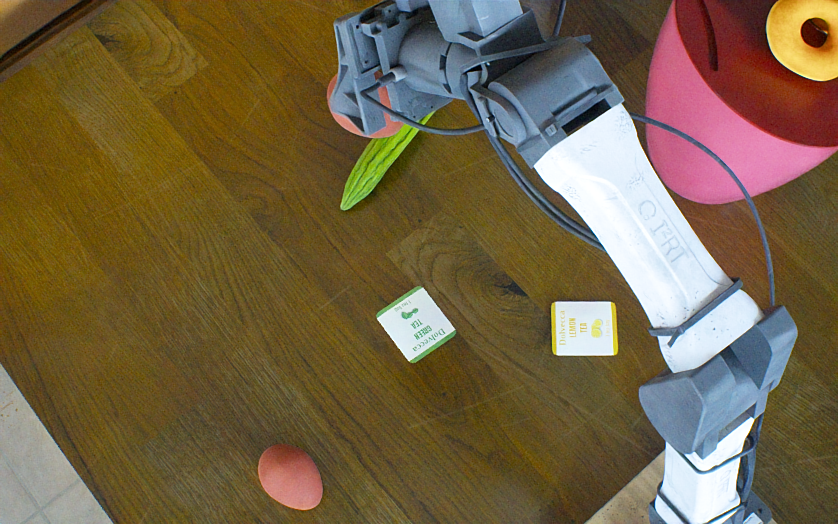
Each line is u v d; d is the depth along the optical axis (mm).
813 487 1183
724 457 882
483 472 1204
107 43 1452
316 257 1314
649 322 1268
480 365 1254
